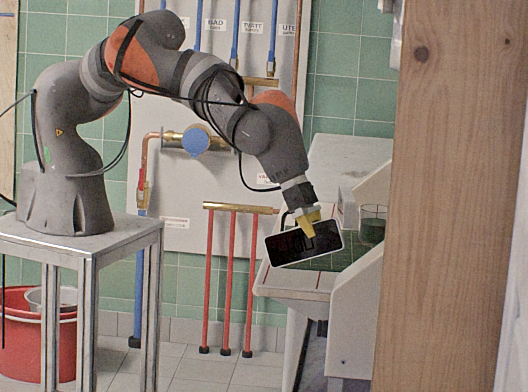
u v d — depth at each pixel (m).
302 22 4.789
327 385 3.137
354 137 4.817
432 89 1.835
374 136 4.882
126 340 5.135
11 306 4.829
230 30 4.821
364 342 3.003
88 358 3.539
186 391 4.704
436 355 1.928
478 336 1.915
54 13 4.884
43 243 3.523
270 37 4.751
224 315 5.107
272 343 5.108
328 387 3.044
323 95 4.863
